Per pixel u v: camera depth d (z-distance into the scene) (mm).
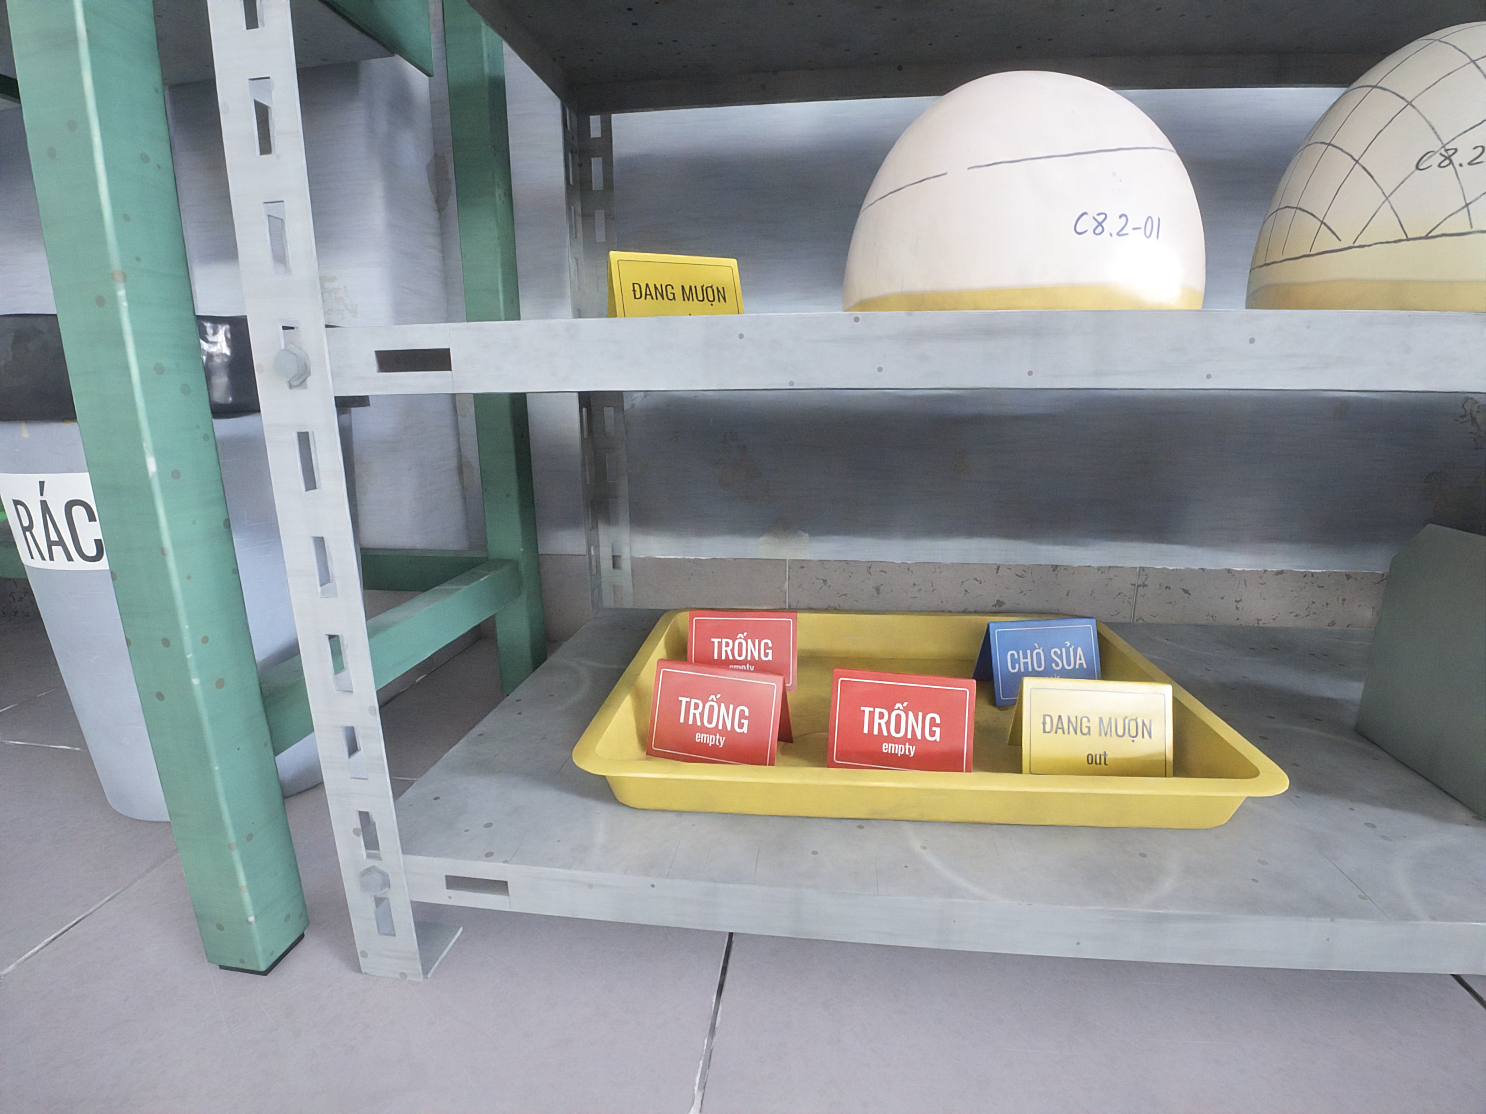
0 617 1041
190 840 364
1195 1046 340
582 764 385
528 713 536
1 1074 319
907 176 300
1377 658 469
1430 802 399
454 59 606
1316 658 624
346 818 365
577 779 443
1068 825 386
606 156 688
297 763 566
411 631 530
